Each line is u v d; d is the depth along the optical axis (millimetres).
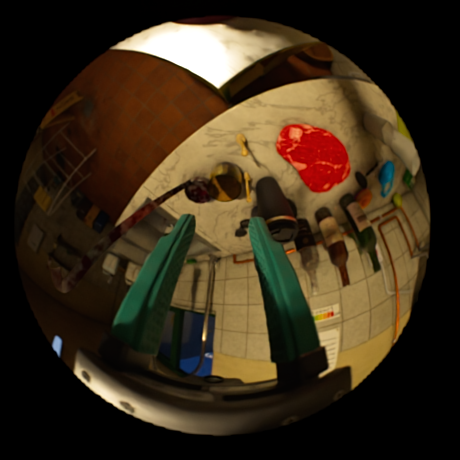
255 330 444
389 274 153
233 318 539
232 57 83
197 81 521
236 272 691
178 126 858
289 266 54
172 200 416
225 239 610
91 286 1397
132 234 760
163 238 70
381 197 245
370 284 223
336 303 303
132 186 1421
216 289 700
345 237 408
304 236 331
